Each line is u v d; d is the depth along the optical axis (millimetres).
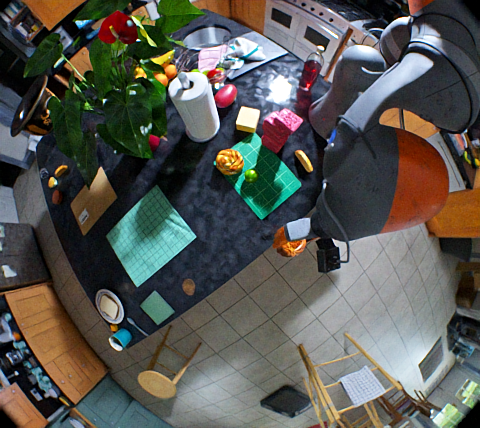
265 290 1582
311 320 1539
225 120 771
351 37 969
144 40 344
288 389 1413
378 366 847
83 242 746
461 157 718
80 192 765
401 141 138
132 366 1527
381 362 1422
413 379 1299
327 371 1463
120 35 227
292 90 778
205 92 501
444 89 83
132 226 743
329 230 262
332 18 922
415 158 126
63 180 781
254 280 1594
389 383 1353
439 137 852
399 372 1364
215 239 729
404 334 1443
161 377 925
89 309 1602
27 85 1460
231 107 776
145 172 762
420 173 123
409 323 1455
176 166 759
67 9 506
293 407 1417
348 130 166
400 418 642
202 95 498
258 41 798
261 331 1546
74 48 930
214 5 1450
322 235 311
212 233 732
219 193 744
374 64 331
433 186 117
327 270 299
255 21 1603
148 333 700
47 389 577
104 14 235
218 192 744
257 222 730
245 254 721
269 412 1421
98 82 337
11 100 950
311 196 732
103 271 731
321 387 862
